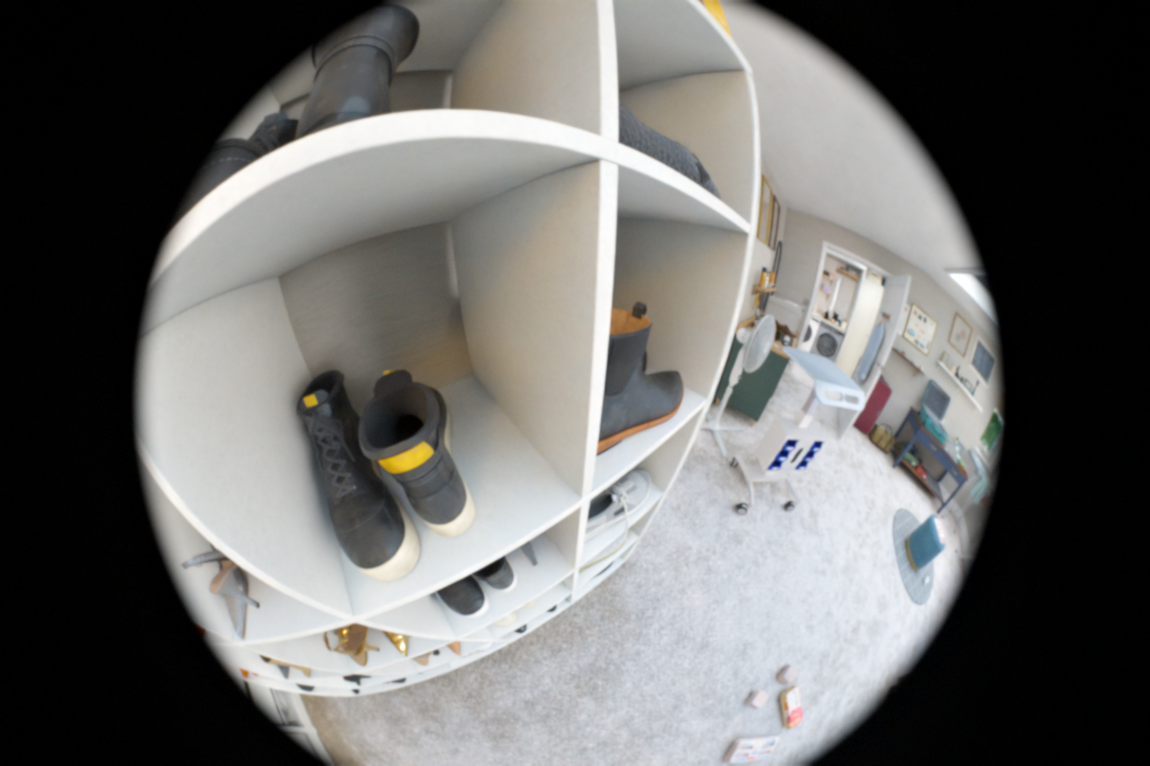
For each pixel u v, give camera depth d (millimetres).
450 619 379
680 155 162
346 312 318
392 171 71
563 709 496
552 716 462
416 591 186
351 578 172
